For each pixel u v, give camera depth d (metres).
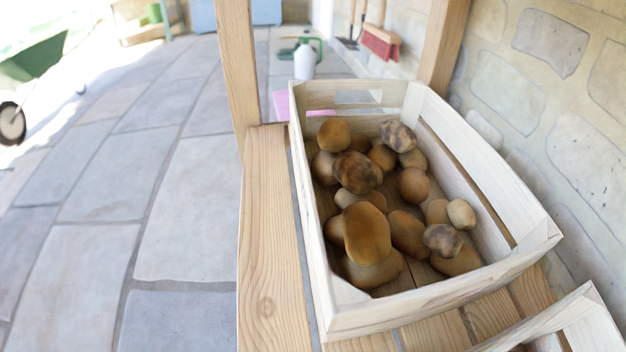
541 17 0.288
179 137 0.943
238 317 0.273
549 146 0.338
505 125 0.454
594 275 0.227
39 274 0.428
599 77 0.209
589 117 0.246
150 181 0.748
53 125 1.091
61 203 0.641
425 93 0.457
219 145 0.901
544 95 0.333
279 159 0.502
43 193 0.664
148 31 2.714
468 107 0.572
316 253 0.214
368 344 0.252
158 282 0.499
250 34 0.445
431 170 0.469
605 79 0.199
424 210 0.398
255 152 0.518
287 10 2.953
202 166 0.811
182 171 0.790
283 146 0.535
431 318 0.271
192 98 1.213
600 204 0.231
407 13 0.775
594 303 0.124
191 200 0.697
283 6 2.902
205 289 0.502
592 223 0.248
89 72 1.936
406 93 0.484
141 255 0.544
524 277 0.297
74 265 0.482
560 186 0.321
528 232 0.238
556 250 0.320
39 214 0.587
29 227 0.537
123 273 0.498
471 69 0.533
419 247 0.308
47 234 0.536
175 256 0.555
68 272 0.462
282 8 2.919
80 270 0.476
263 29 2.612
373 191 0.376
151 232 0.601
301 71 1.330
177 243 0.584
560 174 0.320
